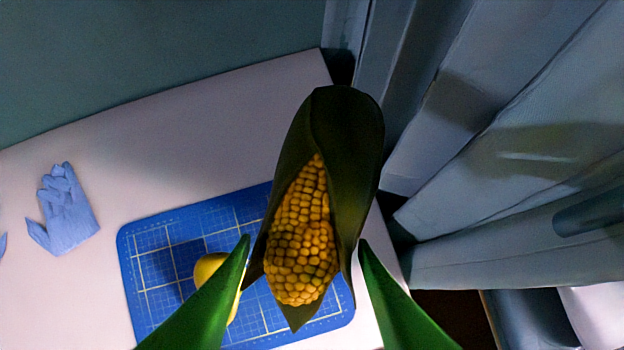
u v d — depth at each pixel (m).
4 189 0.548
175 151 0.563
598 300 0.555
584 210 0.176
